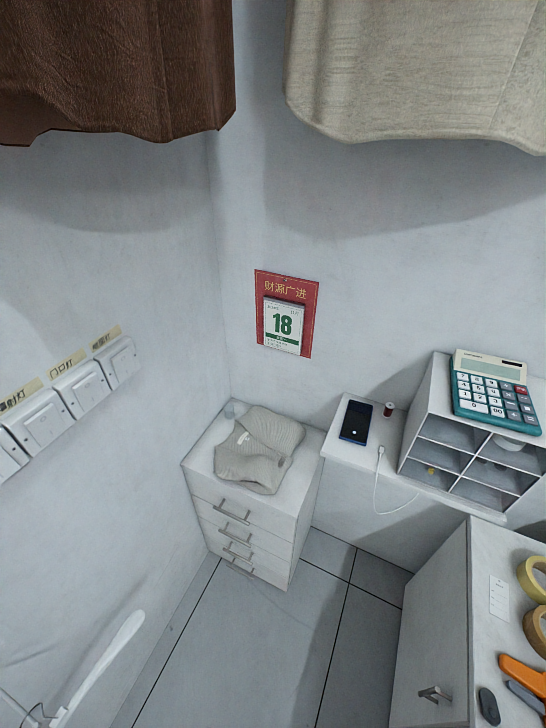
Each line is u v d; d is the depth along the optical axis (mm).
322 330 919
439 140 570
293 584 1480
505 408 627
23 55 252
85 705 953
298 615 1392
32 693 735
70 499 676
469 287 690
